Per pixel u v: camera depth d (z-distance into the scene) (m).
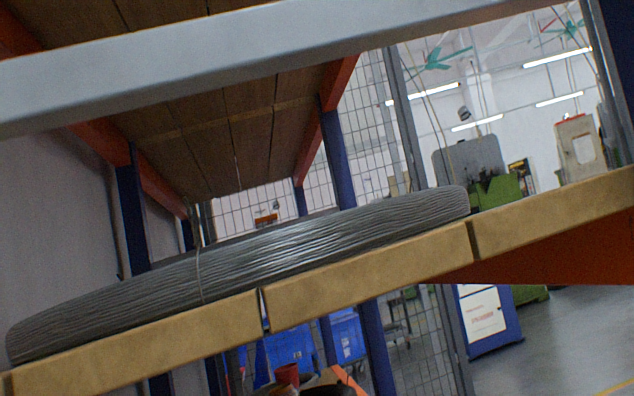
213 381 2.457
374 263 0.309
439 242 0.318
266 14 0.274
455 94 13.586
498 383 3.635
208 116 1.393
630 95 0.346
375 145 3.108
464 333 4.437
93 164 1.295
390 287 0.309
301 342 5.008
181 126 1.401
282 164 2.305
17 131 0.258
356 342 5.225
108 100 0.257
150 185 1.670
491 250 0.323
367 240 0.395
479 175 5.917
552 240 0.476
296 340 4.989
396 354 5.582
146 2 0.803
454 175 6.033
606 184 0.343
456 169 6.151
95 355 0.276
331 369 2.469
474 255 0.330
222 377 2.704
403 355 5.428
